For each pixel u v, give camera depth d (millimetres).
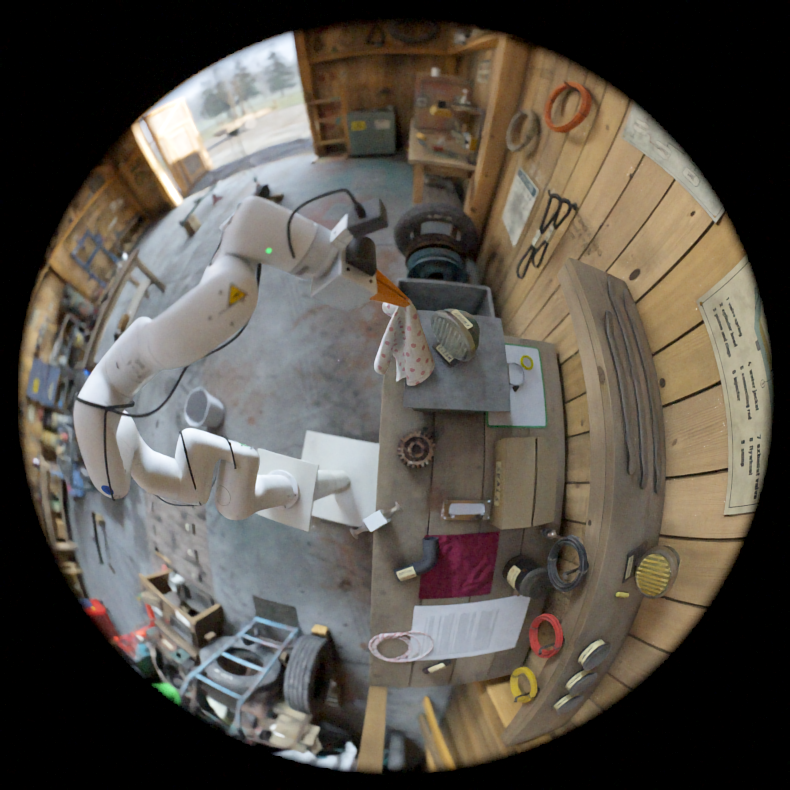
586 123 257
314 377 1743
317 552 1425
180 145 1909
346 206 2292
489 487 731
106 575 970
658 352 353
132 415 177
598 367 381
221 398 1710
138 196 2084
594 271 428
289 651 1130
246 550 1400
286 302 1923
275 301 1932
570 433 760
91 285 1906
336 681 1037
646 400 341
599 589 246
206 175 3430
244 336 1850
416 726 766
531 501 601
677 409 286
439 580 649
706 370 195
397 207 2264
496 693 417
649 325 370
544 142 548
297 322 1866
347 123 2042
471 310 1500
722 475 124
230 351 1817
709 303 158
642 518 277
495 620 587
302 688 581
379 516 641
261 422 1661
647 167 162
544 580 470
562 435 767
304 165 2791
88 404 123
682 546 174
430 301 1459
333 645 1184
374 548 685
